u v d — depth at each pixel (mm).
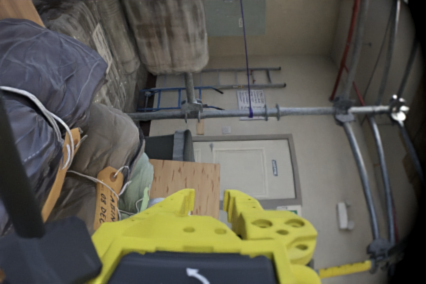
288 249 54
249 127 3430
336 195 2462
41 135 220
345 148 2732
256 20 3201
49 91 248
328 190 2541
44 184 214
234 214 113
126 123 457
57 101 250
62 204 347
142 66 4311
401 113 1234
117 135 433
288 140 3108
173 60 1134
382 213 2040
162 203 120
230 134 3461
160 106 4102
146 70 4555
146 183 615
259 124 3405
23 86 244
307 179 2731
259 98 3638
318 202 2516
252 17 3180
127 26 1089
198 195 1264
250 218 69
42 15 778
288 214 70
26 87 243
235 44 4133
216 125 3612
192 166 1327
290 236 57
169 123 3867
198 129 3640
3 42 279
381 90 1295
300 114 1604
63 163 242
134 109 3803
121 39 1096
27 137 210
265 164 3044
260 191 2881
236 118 3578
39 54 279
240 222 78
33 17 416
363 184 1105
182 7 922
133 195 565
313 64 3691
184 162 1341
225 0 3107
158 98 3885
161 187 1301
